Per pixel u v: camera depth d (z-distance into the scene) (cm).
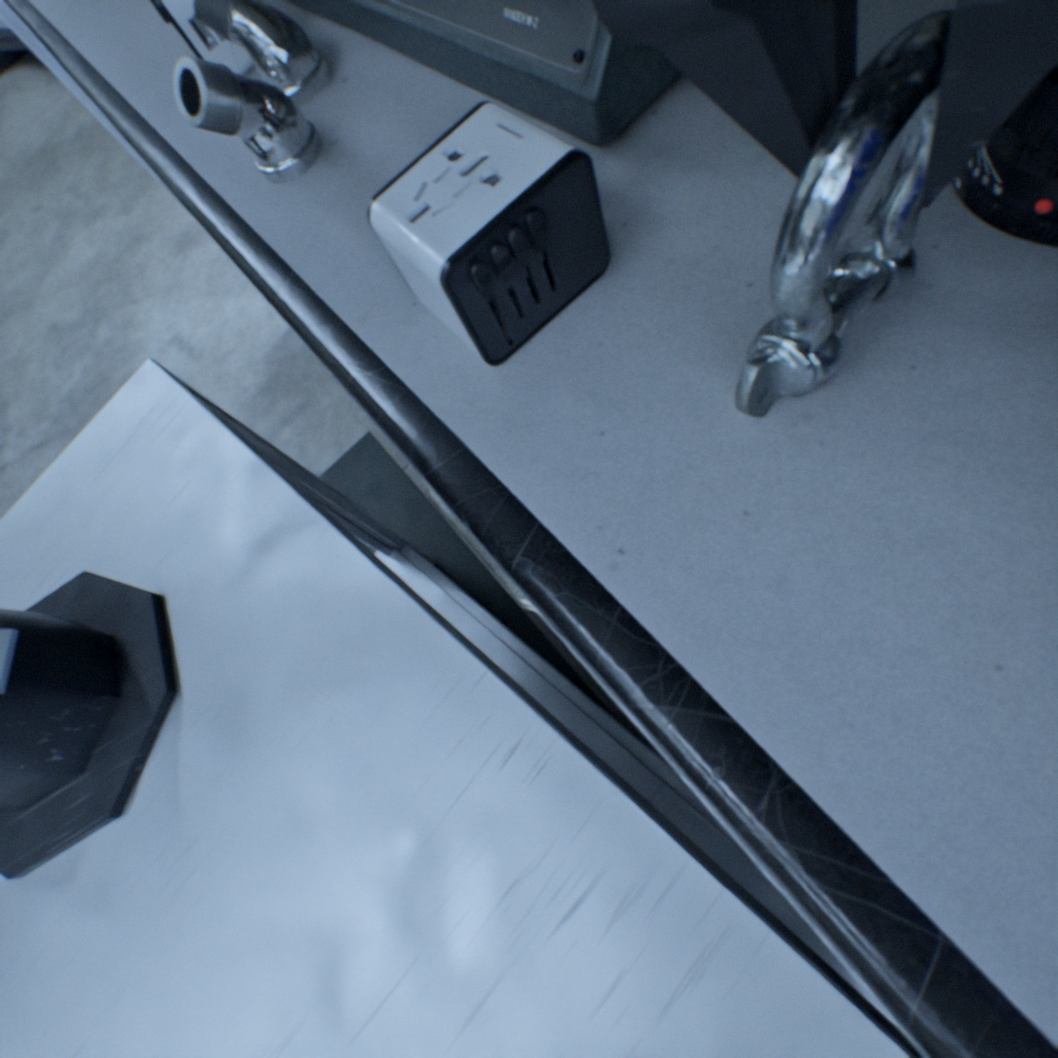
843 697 13.0
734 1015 23.6
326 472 126.3
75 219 215.2
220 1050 29.6
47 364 182.7
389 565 93.8
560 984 26.0
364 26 30.1
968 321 15.2
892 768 12.2
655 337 18.3
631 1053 24.2
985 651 12.4
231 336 156.8
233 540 42.8
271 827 33.3
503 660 81.5
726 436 16.3
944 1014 10.7
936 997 10.8
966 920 11.0
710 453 16.2
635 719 14.8
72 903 35.7
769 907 61.5
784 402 16.1
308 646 37.2
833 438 15.2
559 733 30.1
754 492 15.4
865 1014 22.4
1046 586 12.5
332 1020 28.5
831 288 14.9
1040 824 11.1
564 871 27.6
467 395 19.9
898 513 14.0
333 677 35.7
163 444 49.7
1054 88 11.6
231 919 32.1
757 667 13.8
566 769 29.3
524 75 22.2
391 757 32.6
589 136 21.8
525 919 27.4
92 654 39.5
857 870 11.8
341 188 27.1
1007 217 14.2
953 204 16.6
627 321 18.9
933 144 10.2
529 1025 25.8
